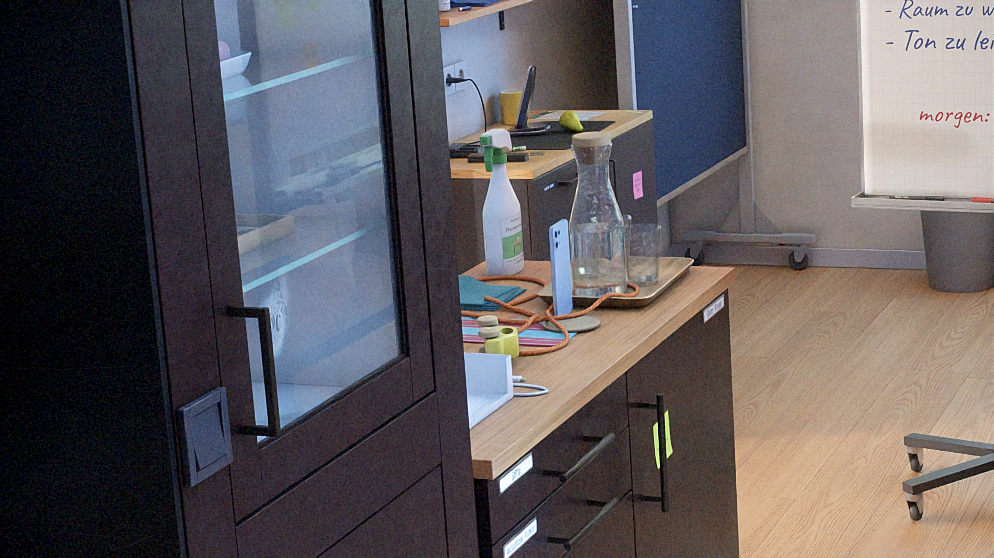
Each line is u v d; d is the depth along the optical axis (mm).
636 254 6108
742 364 6298
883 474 5236
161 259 1983
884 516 4943
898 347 6366
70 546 2090
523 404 2977
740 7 7279
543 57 6485
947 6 4730
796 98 7353
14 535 2116
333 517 2325
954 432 5525
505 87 6217
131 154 1944
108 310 1999
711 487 3673
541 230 5421
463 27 5924
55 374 2044
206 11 2045
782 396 5948
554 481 2977
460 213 5472
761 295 7114
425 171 2516
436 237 2551
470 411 2943
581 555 3088
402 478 2485
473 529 2684
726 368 3732
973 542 4741
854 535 4834
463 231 5481
